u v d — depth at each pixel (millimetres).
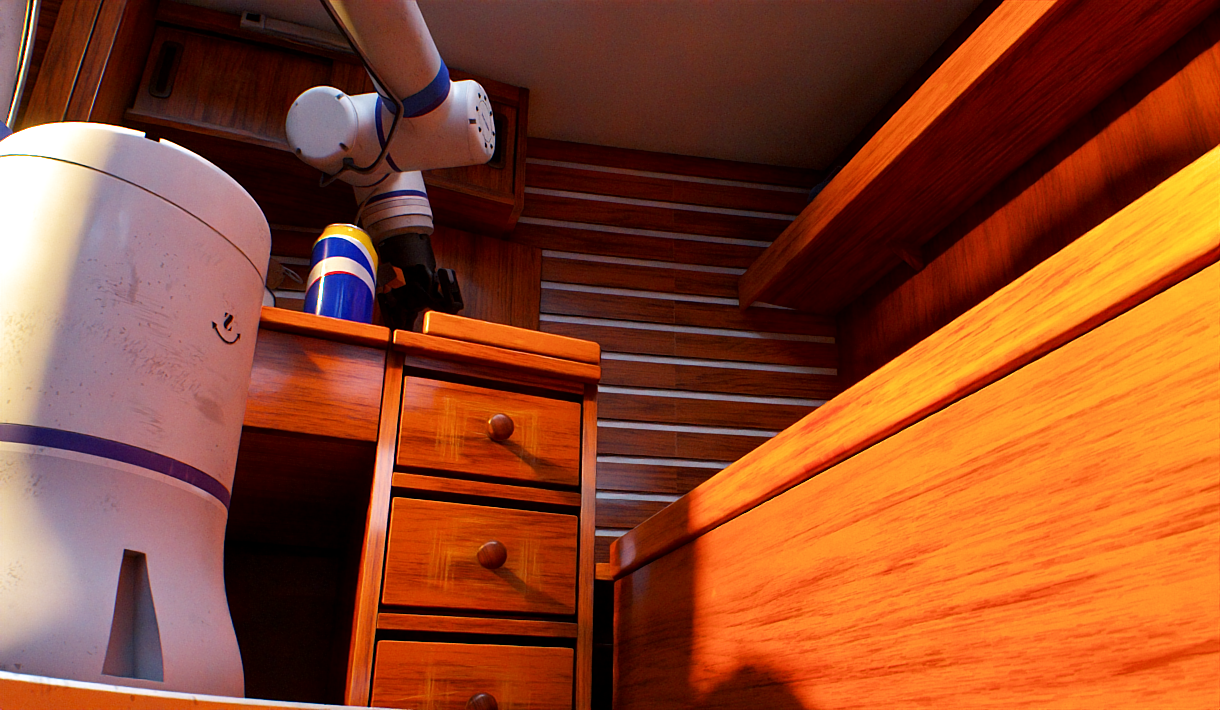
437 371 843
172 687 366
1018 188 1200
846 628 477
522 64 1443
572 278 1528
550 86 1490
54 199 398
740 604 594
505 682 775
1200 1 907
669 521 715
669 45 1405
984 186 1236
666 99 1519
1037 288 371
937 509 421
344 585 1050
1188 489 300
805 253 1395
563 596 820
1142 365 324
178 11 1284
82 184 404
